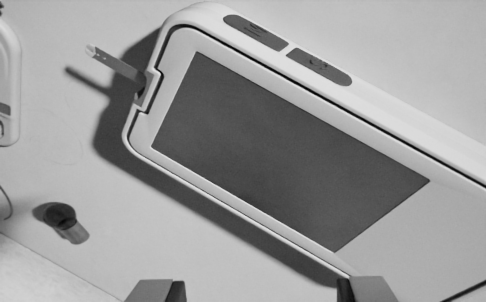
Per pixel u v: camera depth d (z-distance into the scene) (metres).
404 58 0.215
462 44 0.201
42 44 0.308
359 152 0.223
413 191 0.224
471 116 0.219
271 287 0.370
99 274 0.482
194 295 0.427
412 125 0.209
